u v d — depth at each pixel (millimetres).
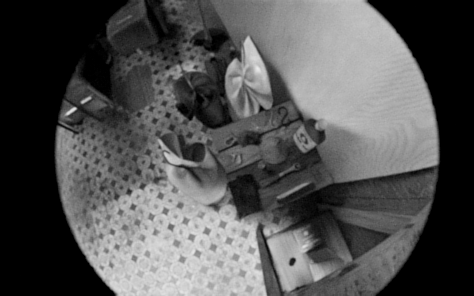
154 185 1186
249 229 1117
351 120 557
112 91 1373
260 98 951
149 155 1237
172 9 1602
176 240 1101
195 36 1401
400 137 402
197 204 1155
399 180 478
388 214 508
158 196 1168
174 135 786
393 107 391
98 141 1267
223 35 1492
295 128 789
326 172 741
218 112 1057
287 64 802
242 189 702
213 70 1213
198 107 937
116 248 1081
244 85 967
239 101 960
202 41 1478
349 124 574
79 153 1245
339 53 488
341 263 709
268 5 723
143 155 1237
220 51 1447
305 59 659
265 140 756
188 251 1084
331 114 647
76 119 1200
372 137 496
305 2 512
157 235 1107
